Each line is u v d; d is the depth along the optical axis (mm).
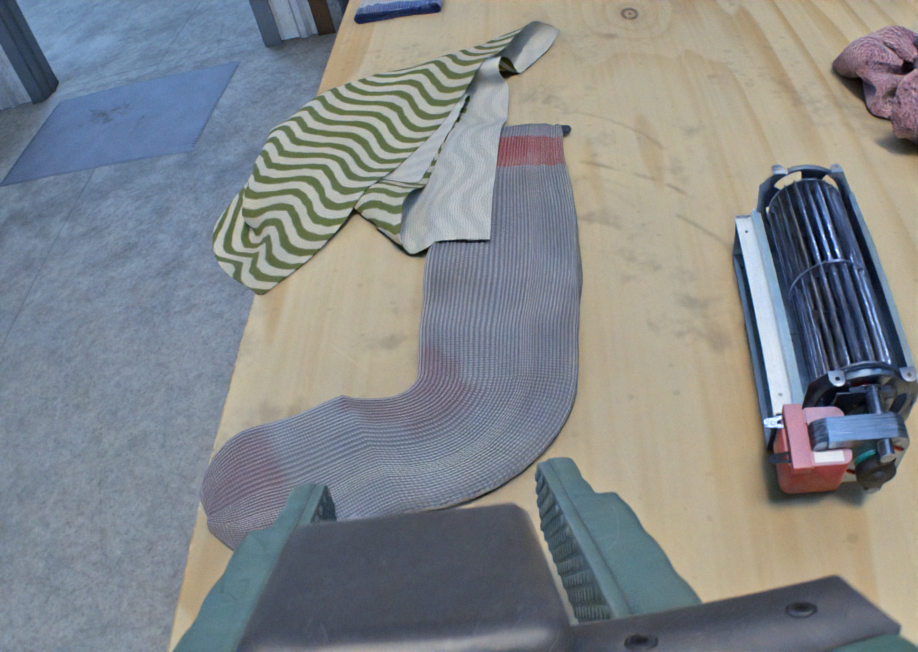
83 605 1332
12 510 1510
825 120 509
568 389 385
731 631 96
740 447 358
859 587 299
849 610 95
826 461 291
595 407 389
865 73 495
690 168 496
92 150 2463
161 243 2023
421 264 480
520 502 361
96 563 1392
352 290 476
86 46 3158
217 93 2533
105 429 1618
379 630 66
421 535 89
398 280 474
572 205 477
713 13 630
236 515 369
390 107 588
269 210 538
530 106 574
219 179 2171
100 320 1864
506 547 83
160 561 1375
